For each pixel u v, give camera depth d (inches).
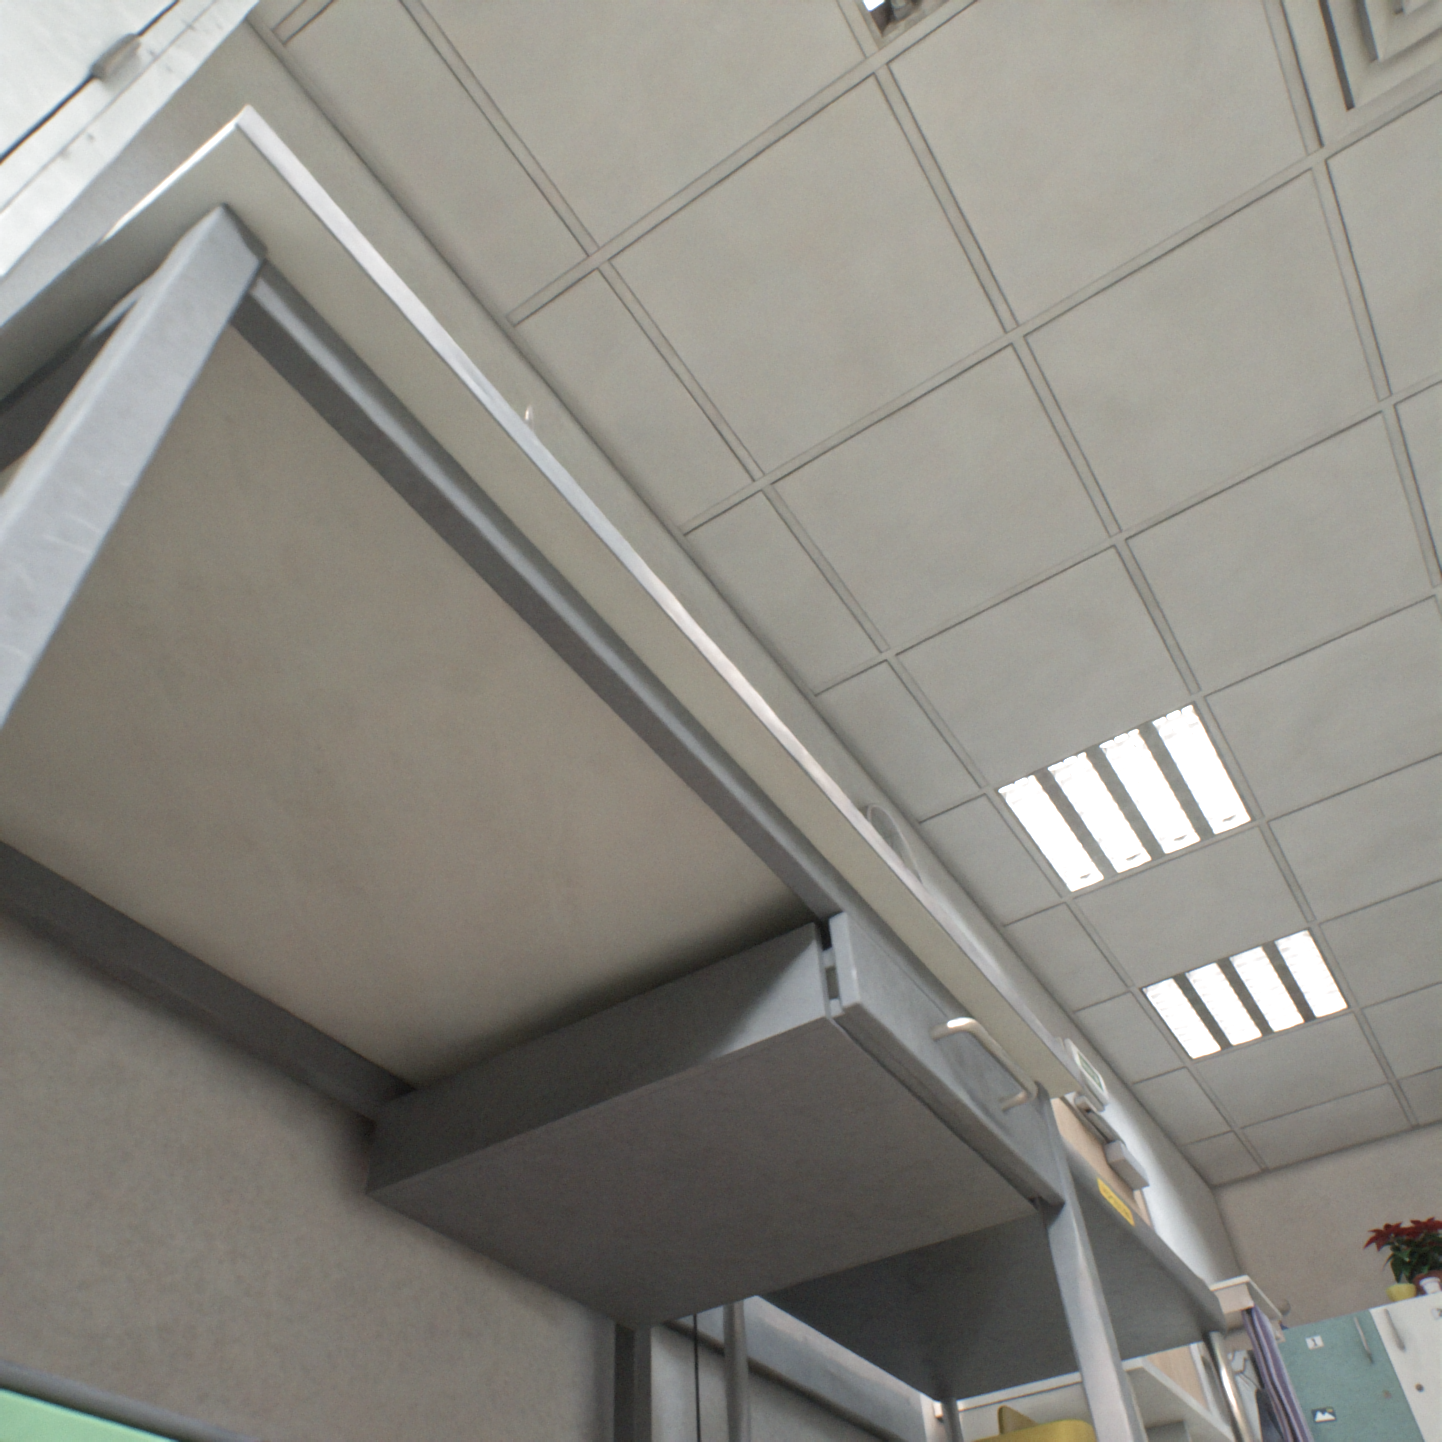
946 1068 38.29
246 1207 39.61
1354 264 92.77
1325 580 113.45
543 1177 40.77
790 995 35.74
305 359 23.82
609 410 98.56
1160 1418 78.04
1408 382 99.48
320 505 28.01
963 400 99.11
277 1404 37.50
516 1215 42.67
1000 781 131.40
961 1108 38.56
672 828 36.26
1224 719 125.71
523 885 37.86
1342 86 83.50
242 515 28.12
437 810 35.33
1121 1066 173.47
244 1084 41.68
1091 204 88.45
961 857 139.65
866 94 82.69
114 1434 13.47
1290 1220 192.36
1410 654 120.35
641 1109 37.86
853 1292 58.10
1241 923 150.56
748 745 33.95
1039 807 135.18
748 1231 44.28
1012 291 92.80
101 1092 36.96
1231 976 159.09
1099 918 148.76
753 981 36.90
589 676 29.83
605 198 86.87
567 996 42.16
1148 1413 77.24
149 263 24.00
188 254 21.36
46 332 24.90
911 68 81.68
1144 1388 73.86
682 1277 46.92
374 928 39.10
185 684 31.63
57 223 53.04
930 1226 44.55
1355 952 155.89
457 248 88.97
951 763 128.75
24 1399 12.85
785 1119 38.63
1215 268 92.17
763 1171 41.05
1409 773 132.53
